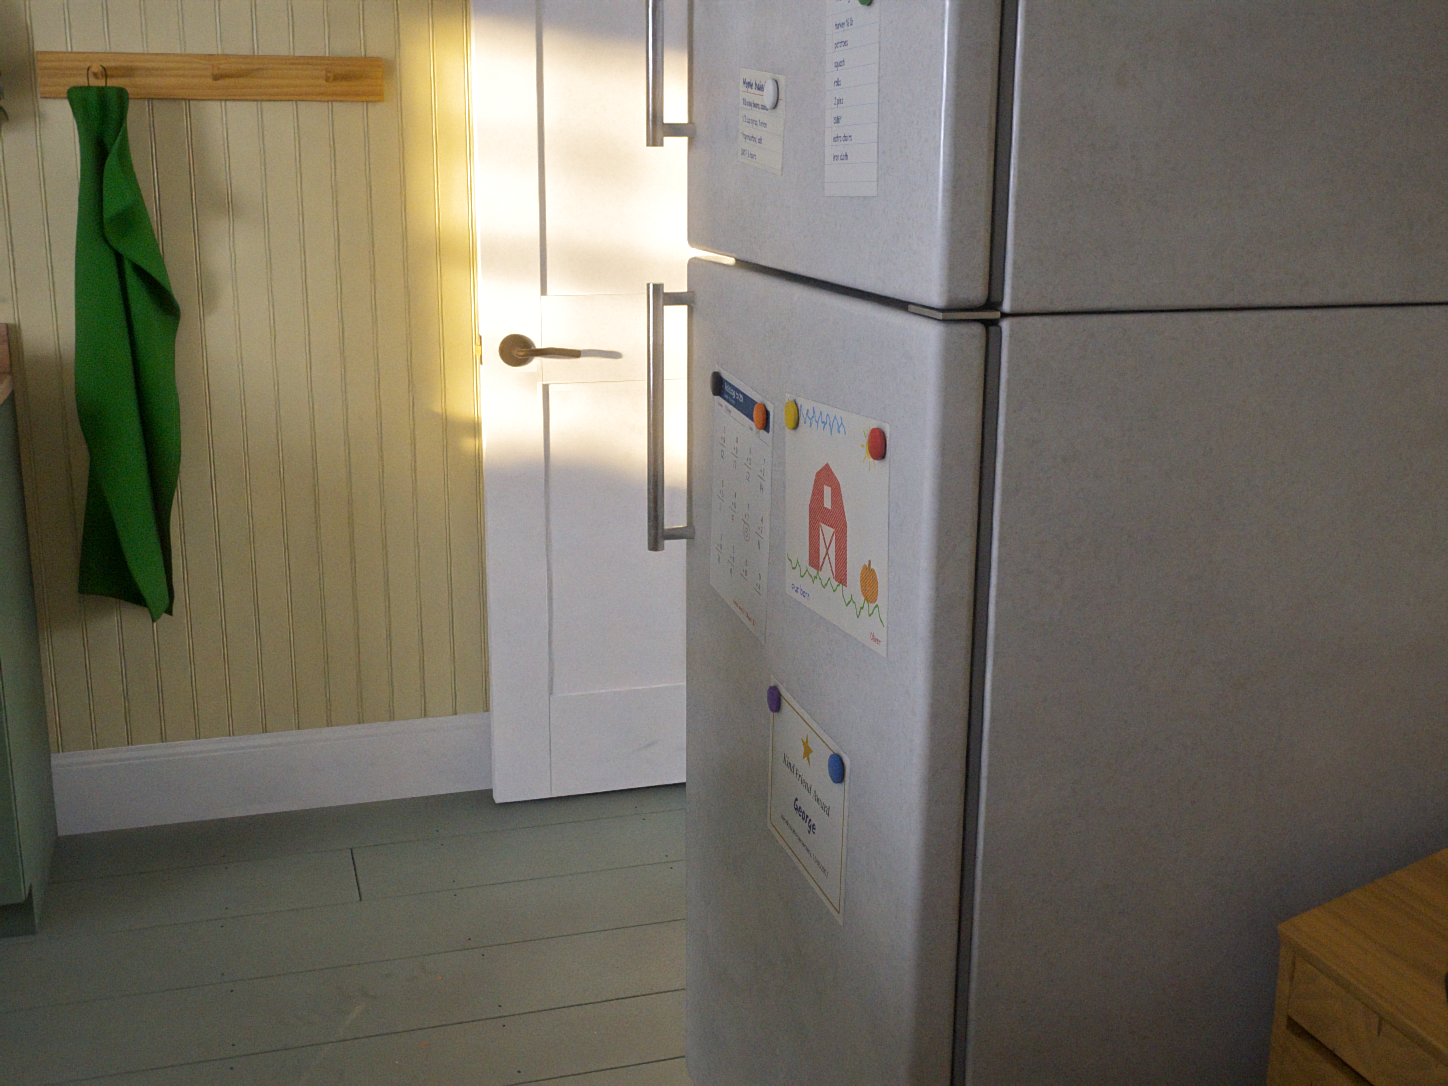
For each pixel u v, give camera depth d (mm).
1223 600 1479
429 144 3062
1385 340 1465
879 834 1519
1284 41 1363
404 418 3170
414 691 3306
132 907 2855
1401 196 1434
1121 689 1468
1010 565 1402
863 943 1579
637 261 3118
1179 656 1478
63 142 2872
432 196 3087
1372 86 1399
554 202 3044
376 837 3149
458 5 3019
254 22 2920
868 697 1524
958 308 1338
